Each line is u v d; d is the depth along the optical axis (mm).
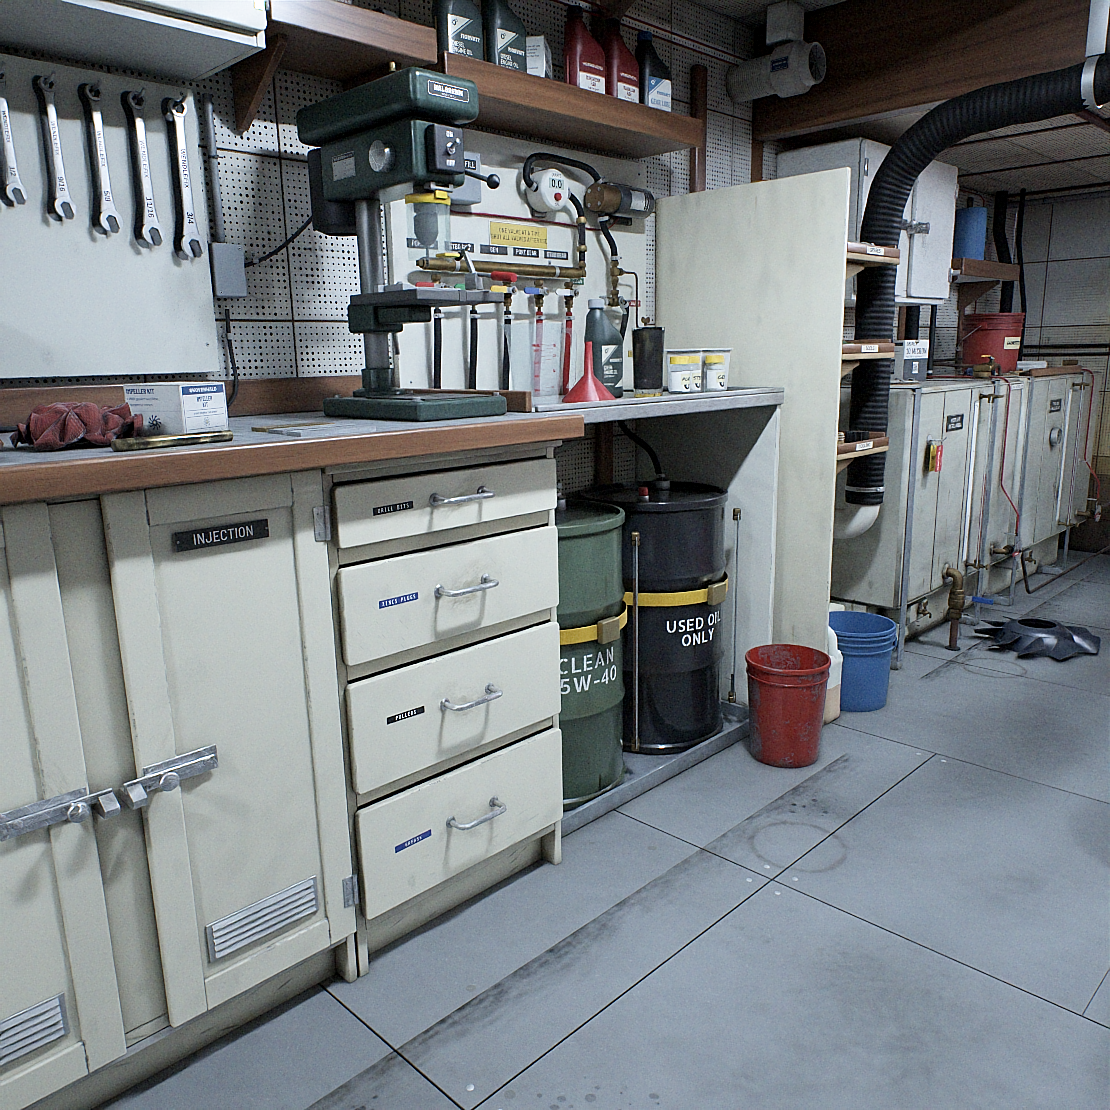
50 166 1452
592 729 2024
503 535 1591
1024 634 3036
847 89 2590
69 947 1150
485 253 2115
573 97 1986
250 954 1344
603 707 2028
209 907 1286
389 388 1710
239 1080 1305
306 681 1344
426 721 1513
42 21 1317
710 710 2350
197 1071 1323
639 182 2456
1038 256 4391
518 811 1705
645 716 2293
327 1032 1394
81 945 1159
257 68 1600
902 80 2480
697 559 2223
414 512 1434
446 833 1582
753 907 1683
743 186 2342
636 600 2072
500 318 2178
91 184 1498
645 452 2612
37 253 1457
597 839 1929
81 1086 1244
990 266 3723
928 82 2434
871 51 2525
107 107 1498
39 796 1103
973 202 4053
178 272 1617
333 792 1401
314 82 1784
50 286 1477
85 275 1511
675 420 2517
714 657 2325
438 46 1784
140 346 1589
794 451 2370
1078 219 4248
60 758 1108
